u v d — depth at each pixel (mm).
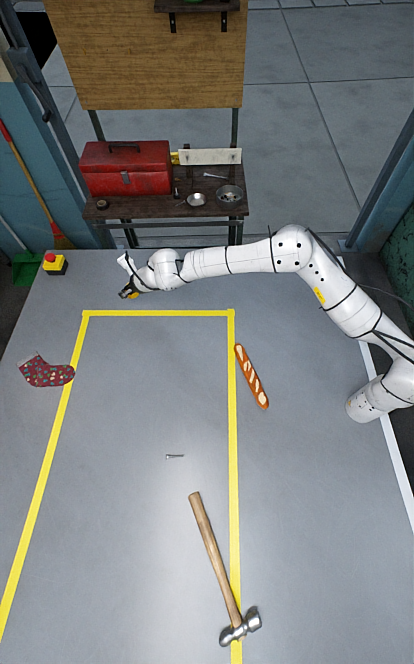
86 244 2137
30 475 836
